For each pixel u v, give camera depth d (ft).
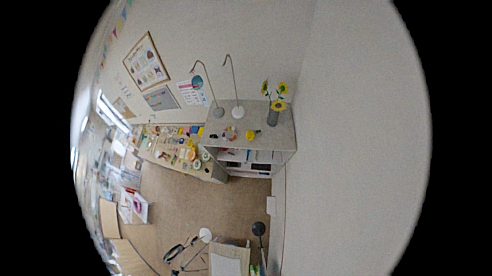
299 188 2.005
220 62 2.060
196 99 3.015
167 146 3.961
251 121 2.669
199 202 5.227
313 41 1.280
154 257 2.762
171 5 0.767
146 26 0.826
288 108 2.828
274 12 1.158
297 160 2.295
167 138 4.142
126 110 3.101
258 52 1.854
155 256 2.847
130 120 4.068
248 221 4.840
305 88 1.885
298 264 1.176
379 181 0.324
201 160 3.692
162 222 4.331
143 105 3.042
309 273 0.768
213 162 3.668
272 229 4.075
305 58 1.720
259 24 1.377
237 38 1.622
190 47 1.666
